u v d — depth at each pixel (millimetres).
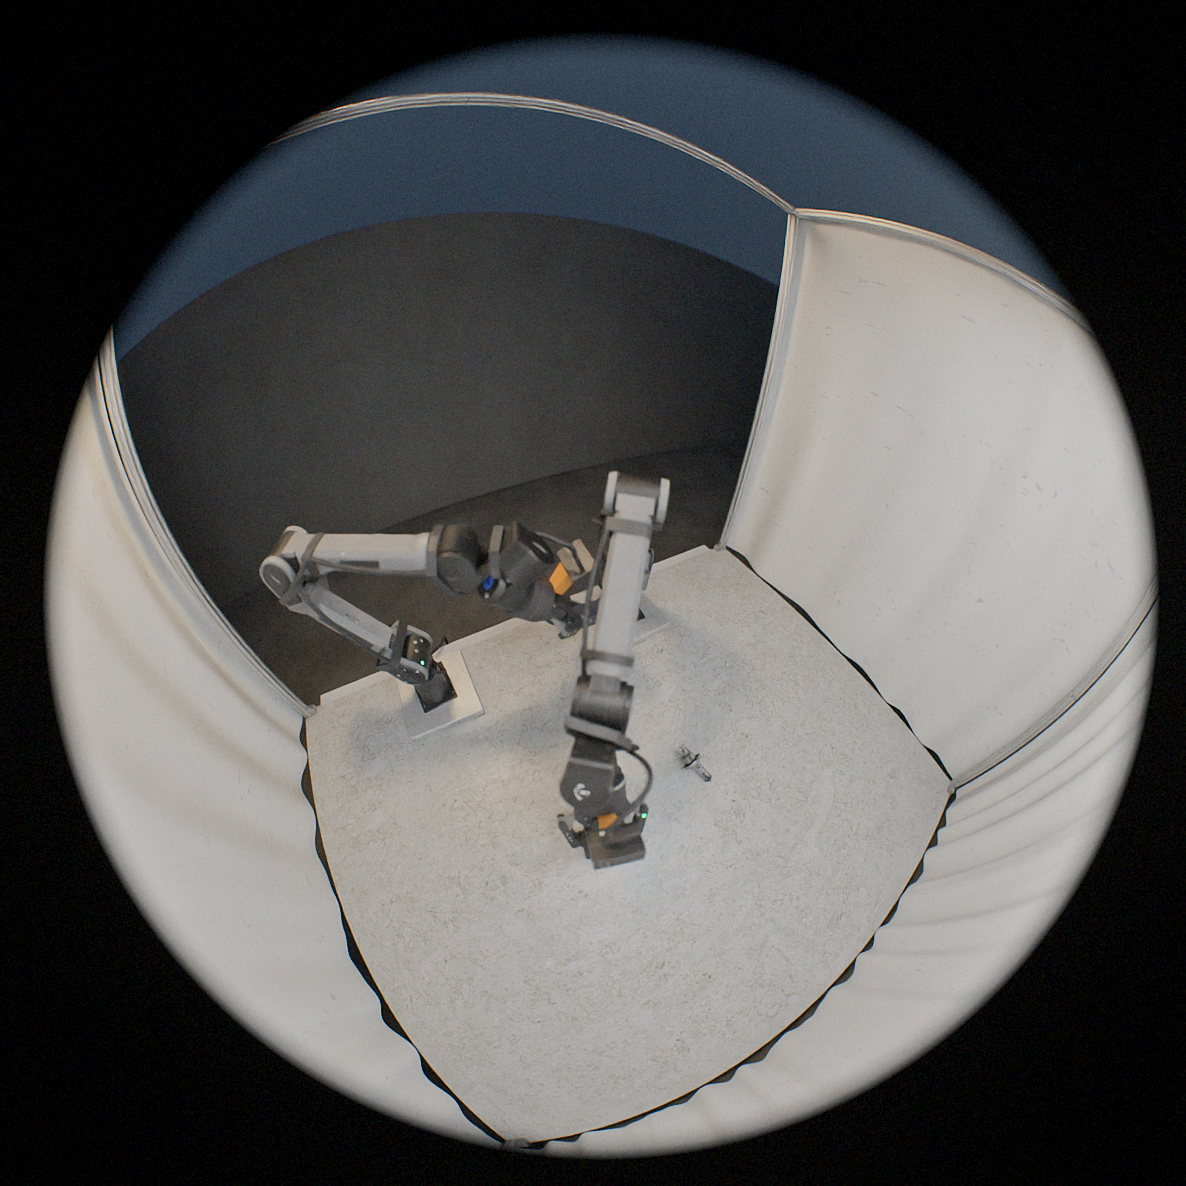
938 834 381
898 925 242
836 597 762
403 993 214
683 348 2758
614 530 423
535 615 507
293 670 1408
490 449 2506
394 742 564
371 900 333
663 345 2637
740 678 722
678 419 3363
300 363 1212
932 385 351
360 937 272
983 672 398
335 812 432
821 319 487
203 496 1151
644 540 423
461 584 416
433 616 1784
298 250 663
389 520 2352
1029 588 279
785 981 254
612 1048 189
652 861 454
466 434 2305
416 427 2036
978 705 412
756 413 741
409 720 585
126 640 108
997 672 362
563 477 2985
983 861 187
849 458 604
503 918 365
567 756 588
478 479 2618
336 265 918
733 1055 148
